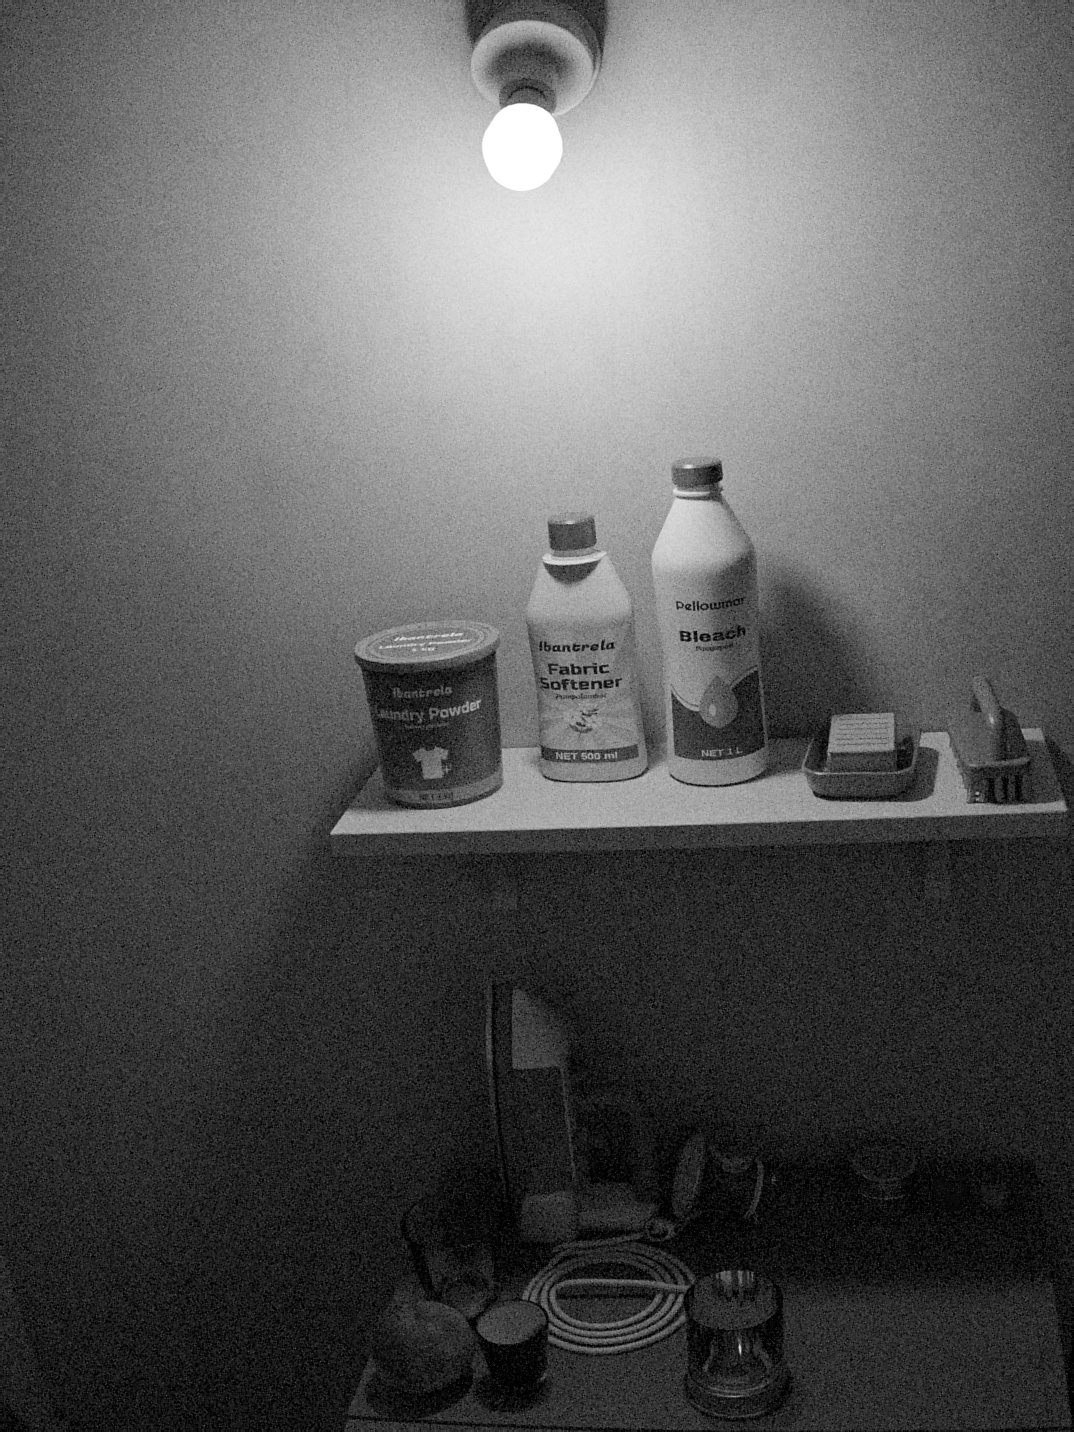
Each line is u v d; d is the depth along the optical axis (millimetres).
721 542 1306
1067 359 1316
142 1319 1817
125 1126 1725
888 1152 1534
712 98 1294
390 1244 1719
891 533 1389
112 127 1376
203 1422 1859
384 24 1313
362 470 1444
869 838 1277
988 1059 1536
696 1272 1448
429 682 1336
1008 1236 1442
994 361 1327
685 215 1329
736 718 1346
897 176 1291
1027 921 1484
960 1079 1548
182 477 1473
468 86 1320
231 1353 1812
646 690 1470
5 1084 1734
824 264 1324
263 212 1382
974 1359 1291
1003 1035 1525
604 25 1287
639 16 1280
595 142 1320
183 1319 1806
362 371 1415
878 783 1293
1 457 1494
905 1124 1573
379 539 1463
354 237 1377
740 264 1335
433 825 1345
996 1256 1417
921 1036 1539
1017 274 1301
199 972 1643
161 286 1417
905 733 1390
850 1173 1568
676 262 1343
